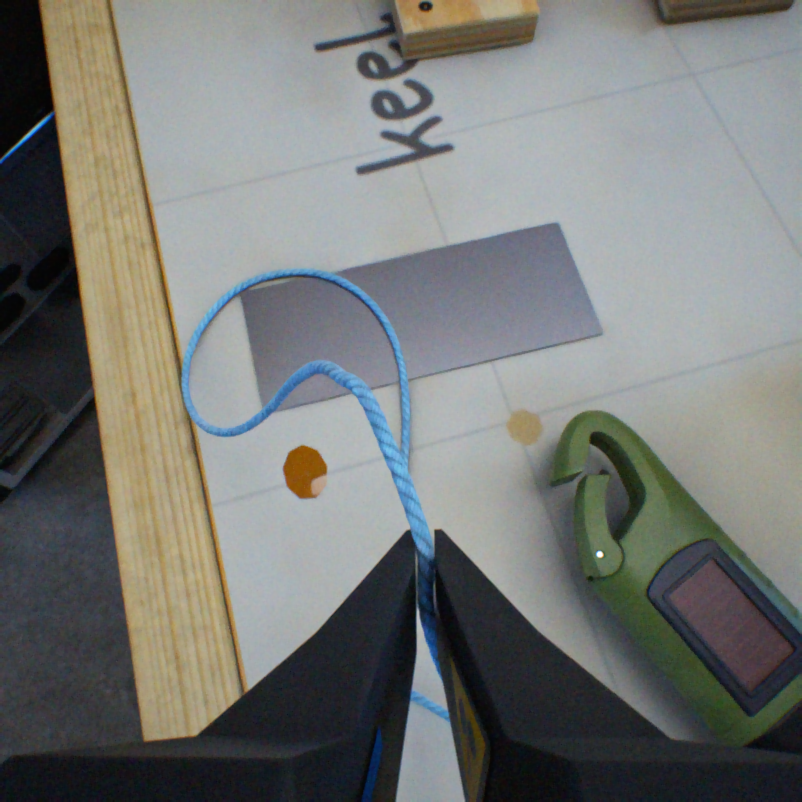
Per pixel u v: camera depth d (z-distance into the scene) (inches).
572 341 11.32
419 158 12.74
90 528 42.08
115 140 13.02
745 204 12.25
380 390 11.06
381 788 3.37
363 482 10.51
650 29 13.82
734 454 10.58
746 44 13.63
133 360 11.32
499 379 11.09
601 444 9.87
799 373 11.05
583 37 13.77
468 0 13.21
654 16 13.95
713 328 11.37
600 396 10.96
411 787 9.01
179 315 11.61
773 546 10.06
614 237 12.04
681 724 9.22
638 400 10.93
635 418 10.82
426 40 13.21
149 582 10.01
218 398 11.05
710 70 13.40
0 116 27.23
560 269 11.77
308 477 10.51
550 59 13.57
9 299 43.15
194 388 11.12
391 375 11.10
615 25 13.88
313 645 3.35
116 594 40.62
